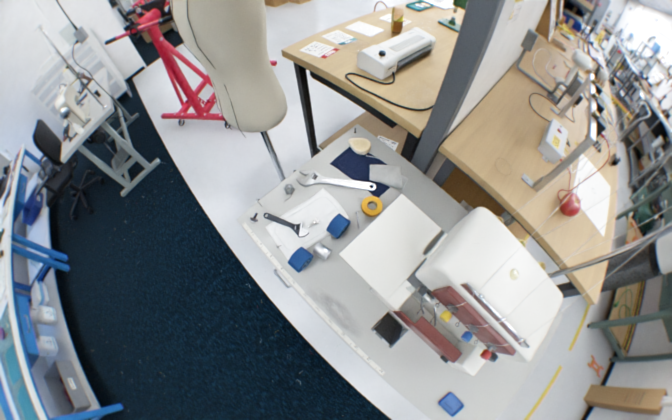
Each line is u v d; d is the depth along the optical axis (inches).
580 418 24.51
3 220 34.07
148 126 82.64
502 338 11.88
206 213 63.43
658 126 35.22
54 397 25.91
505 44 18.38
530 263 13.26
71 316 50.72
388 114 28.69
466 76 16.67
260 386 44.40
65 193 74.16
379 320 23.88
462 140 25.25
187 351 48.01
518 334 10.64
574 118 26.70
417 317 22.40
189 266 57.37
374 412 40.29
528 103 27.95
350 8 113.81
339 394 42.90
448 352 17.91
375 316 23.44
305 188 30.22
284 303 52.51
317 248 25.63
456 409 17.70
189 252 58.99
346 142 32.76
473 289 12.30
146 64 110.76
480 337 13.99
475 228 14.59
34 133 37.01
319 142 70.36
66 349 38.20
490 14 10.93
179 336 49.64
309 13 112.97
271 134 73.15
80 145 45.21
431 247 22.19
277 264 26.51
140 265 58.08
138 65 103.27
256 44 19.52
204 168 69.97
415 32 30.93
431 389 19.35
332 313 23.91
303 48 35.05
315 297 24.74
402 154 34.11
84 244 62.24
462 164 24.30
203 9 13.79
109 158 78.27
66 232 65.17
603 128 12.62
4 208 35.96
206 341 49.16
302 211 28.94
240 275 55.80
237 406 42.12
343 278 25.40
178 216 63.75
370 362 21.42
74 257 60.28
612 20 113.19
